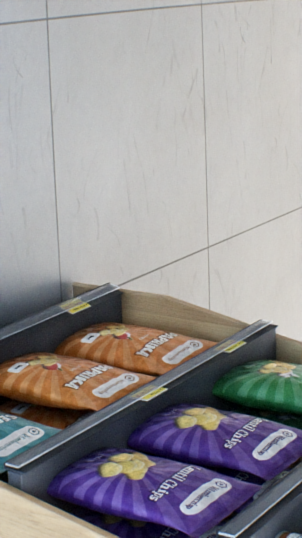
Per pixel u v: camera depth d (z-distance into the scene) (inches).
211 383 79.55
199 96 111.50
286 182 128.92
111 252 101.99
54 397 77.00
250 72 119.45
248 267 123.52
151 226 106.90
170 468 65.02
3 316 90.56
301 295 135.29
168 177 108.42
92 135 97.77
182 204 111.00
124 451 67.38
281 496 60.63
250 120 120.49
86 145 97.22
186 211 111.75
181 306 91.25
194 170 112.18
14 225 90.51
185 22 107.99
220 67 114.24
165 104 106.65
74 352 86.59
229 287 120.50
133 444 71.36
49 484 65.09
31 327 85.11
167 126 107.33
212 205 115.77
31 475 63.65
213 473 65.28
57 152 94.04
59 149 94.22
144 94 103.60
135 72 102.04
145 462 65.62
